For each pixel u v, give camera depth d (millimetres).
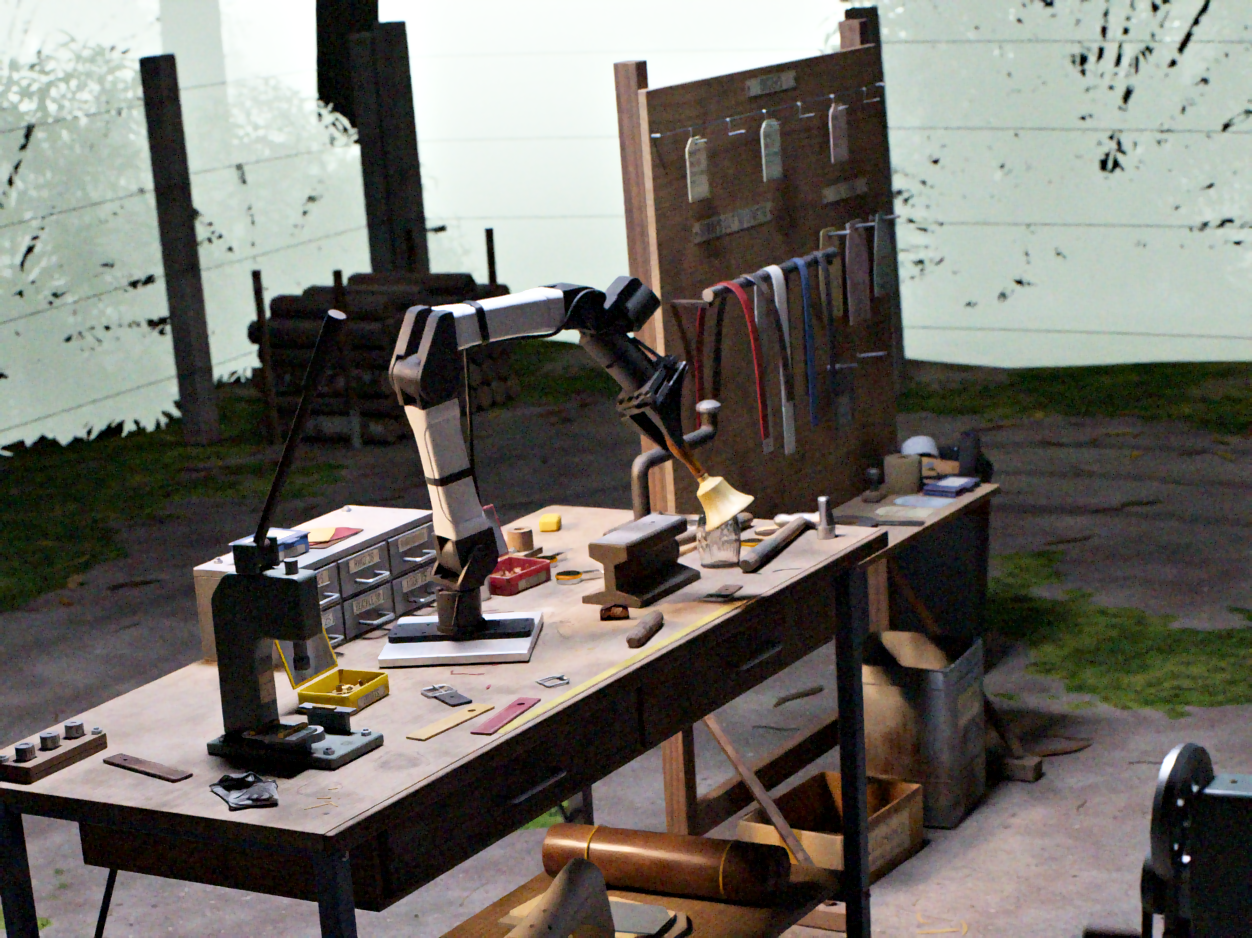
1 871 3574
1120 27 10894
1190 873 2438
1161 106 10259
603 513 4528
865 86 5147
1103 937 2532
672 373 3843
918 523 5081
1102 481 7911
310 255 10848
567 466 8704
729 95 4721
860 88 5131
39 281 9481
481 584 3794
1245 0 9907
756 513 5008
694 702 3880
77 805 3385
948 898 4978
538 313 3726
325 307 9299
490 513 4171
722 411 4851
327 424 9367
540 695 3596
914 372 9769
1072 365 9705
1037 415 8825
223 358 10754
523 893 4538
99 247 9740
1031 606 6726
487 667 3741
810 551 4173
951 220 10788
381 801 3258
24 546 8382
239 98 12764
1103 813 5313
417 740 3465
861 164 5174
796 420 5089
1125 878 4984
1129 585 6832
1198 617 6516
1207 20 10336
